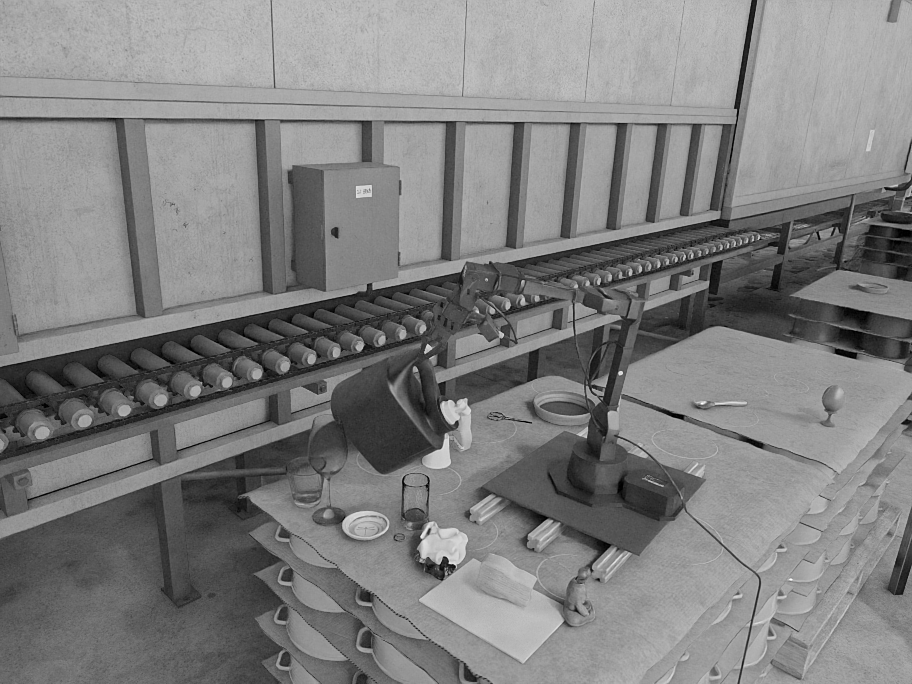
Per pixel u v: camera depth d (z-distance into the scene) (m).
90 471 2.272
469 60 2.968
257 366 2.161
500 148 3.303
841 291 4.595
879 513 3.051
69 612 2.488
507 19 3.069
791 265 8.914
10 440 2.012
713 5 4.328
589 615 1.229
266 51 2.304
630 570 1.373
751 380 2.778
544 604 1.263
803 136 5.749
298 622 1.622
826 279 4.910
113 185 2.100
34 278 2.009
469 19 2.909
